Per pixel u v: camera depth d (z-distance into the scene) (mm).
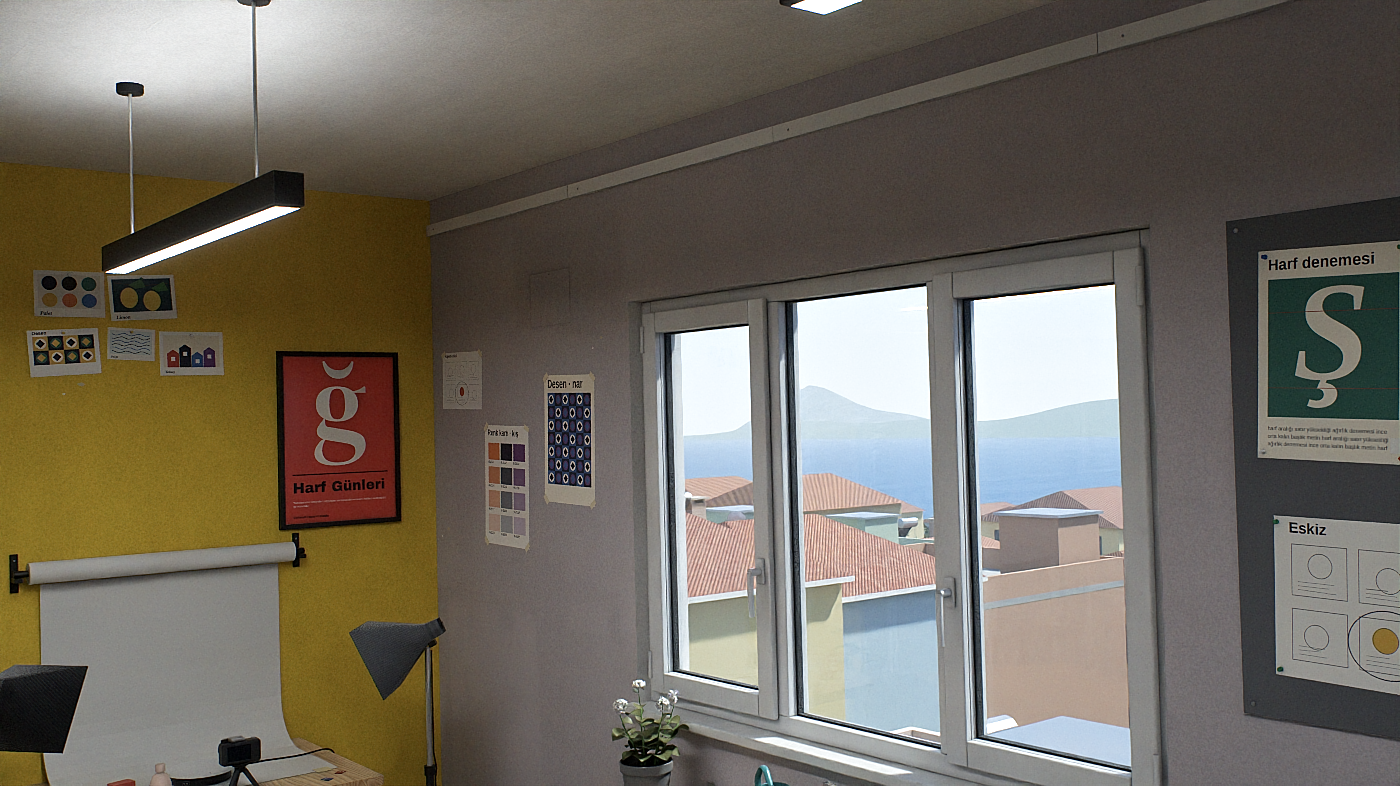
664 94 3503
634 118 3771
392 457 4905
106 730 4240
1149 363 2674
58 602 4174
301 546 4689
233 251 4577
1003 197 2905
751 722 3649
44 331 4192
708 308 3756
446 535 4956
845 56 3180
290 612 4655
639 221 3977
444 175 4551
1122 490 2699
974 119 2968
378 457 4870
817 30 2959
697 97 3545
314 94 3406
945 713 3100
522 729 4526
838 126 3308
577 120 3777
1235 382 2467
